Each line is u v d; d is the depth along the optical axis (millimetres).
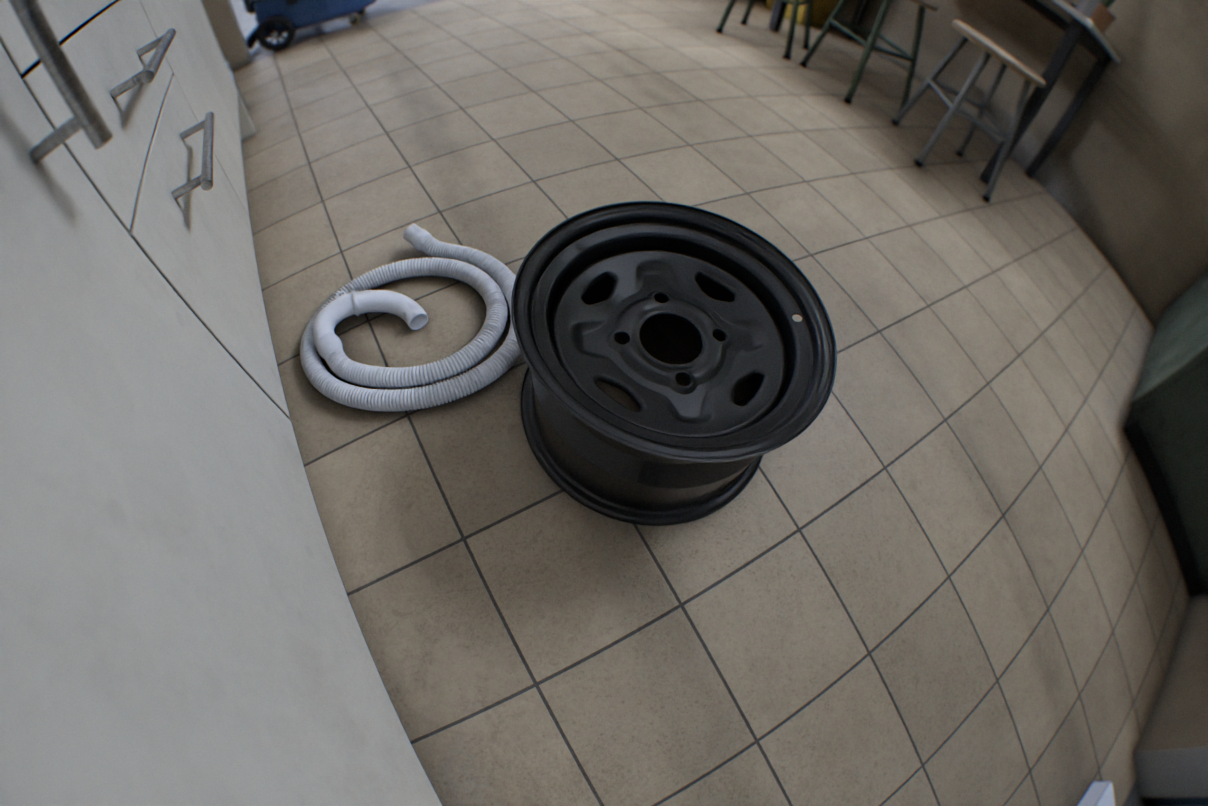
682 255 566
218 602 213
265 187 901
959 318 758
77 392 151
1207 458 413
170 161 331
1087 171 852
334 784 226
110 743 101
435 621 568
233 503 280
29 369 120
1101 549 569
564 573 589
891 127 1068
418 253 788
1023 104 647
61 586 111
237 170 644
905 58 921
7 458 100
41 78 116
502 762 507
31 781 64
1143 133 510
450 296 748
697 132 951
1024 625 534
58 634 101
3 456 98
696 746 510
